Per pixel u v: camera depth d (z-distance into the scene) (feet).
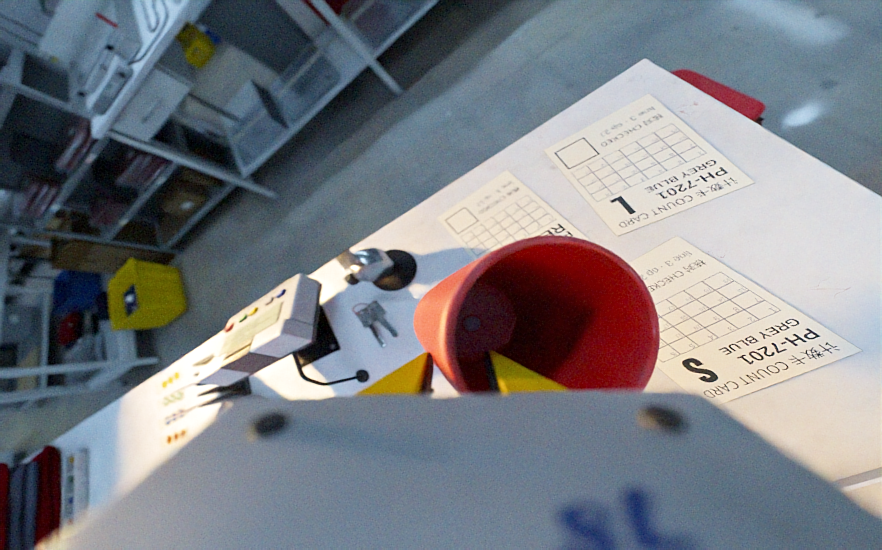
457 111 4.912
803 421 0.669
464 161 4.695
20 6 8.892
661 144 0.879
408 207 5.060
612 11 4.003
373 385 0.316
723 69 3.330
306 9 7.588
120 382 8.843
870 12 2.863
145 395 2.079
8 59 4.696
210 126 6.621
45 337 11.635
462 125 4.821
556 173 1.012
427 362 0.401
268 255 6.657
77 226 7.309
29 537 2.200
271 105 5.952
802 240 0.715
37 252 8.753
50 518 2.328
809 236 0.711
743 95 1.985
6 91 4.246
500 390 0.327
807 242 0.711
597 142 0.963
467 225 1.131
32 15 9.123
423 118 5.223
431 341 0.393
